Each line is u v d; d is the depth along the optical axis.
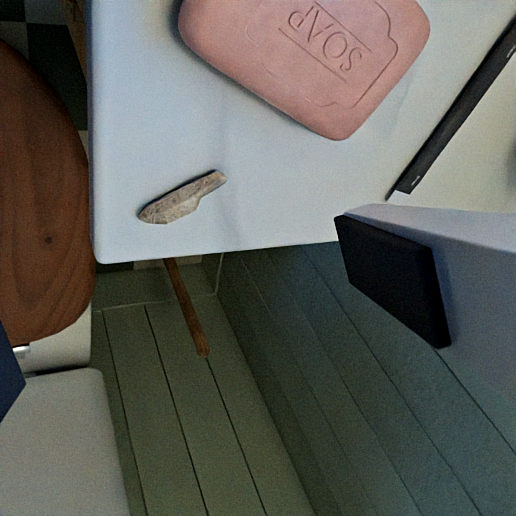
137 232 0.250
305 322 0.884
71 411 0.787
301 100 0.205
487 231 0.051
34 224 0.624
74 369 0.847
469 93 0.262
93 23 0.188
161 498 0.898
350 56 0.198
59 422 0.770
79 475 0.715
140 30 0.193
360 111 0.217
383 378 0.696
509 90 0.278
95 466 0.729
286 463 0.989
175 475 0.934
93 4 0.184
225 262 1.223
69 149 0.583
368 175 0.281
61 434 0.756
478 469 0.555
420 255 0.058
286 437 1.002
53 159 0.582
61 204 0.621
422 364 0.621
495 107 0.282
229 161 0.243
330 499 0.863
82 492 0.698
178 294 1.041
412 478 0.660
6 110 0.531
